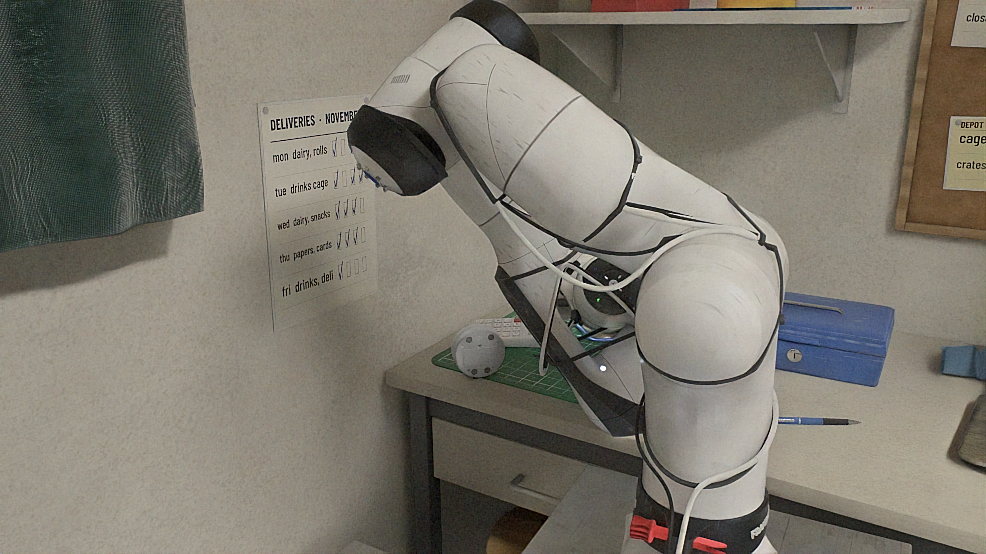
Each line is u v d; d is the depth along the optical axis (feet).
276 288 3.612
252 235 3.460
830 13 3.656
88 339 2.893
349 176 3.905
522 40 2.606
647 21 4.102
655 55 5.131
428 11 4.239
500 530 4.477
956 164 4.370
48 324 2.761
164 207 2.739
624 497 3.255
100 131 2.494
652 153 2.283
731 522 2.325
